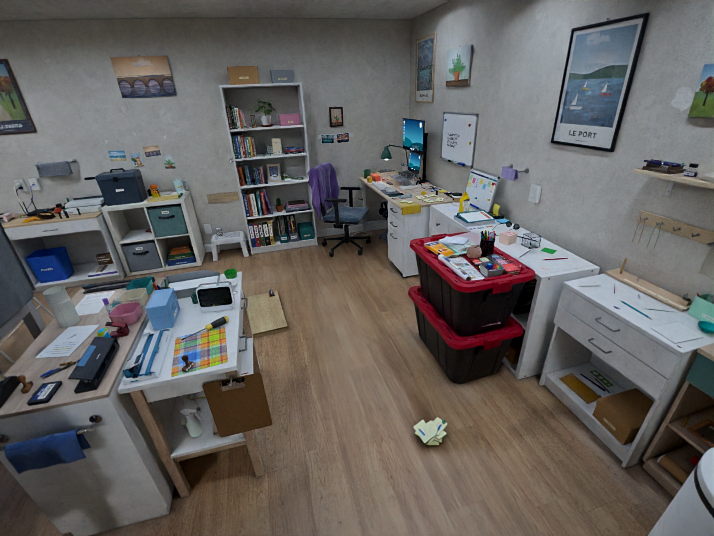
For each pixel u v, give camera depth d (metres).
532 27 2.199
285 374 2.301
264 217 4.133
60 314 1.520
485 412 1.969
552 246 2.200
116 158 3.541
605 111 1.819
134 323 1.564
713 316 1.408
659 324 1.449
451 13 3.020
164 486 1.509
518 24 2.307
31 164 3.357
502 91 2.568
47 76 3.106
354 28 3.629
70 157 3.425
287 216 4.265
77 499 1.348
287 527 1.469
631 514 1.454
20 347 2.647
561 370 2.105
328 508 1.534
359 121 4.058
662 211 1.635
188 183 3.838
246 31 3.383
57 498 1.318
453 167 3.411
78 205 3.434
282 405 2.068
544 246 2.204
